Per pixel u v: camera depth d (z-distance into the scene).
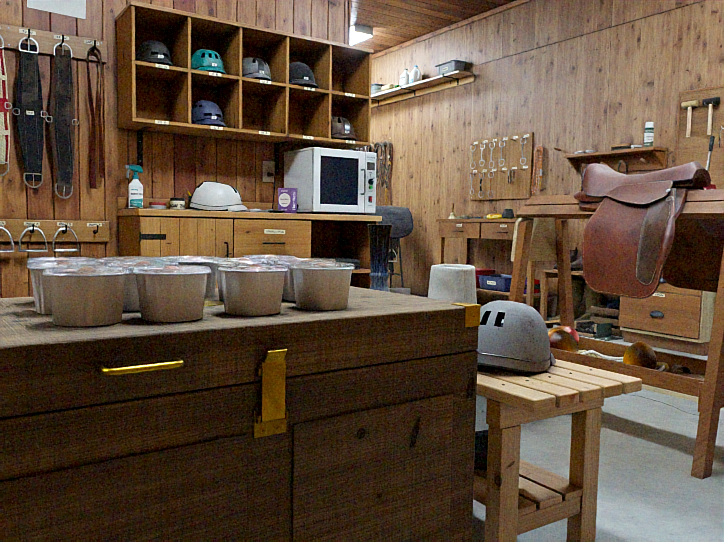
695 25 4.641
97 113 3.508
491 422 1.408
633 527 1.719
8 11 3.244
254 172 4.039
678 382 2.211
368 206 4.004
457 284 1.699
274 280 1.053
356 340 1.075
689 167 2.295
